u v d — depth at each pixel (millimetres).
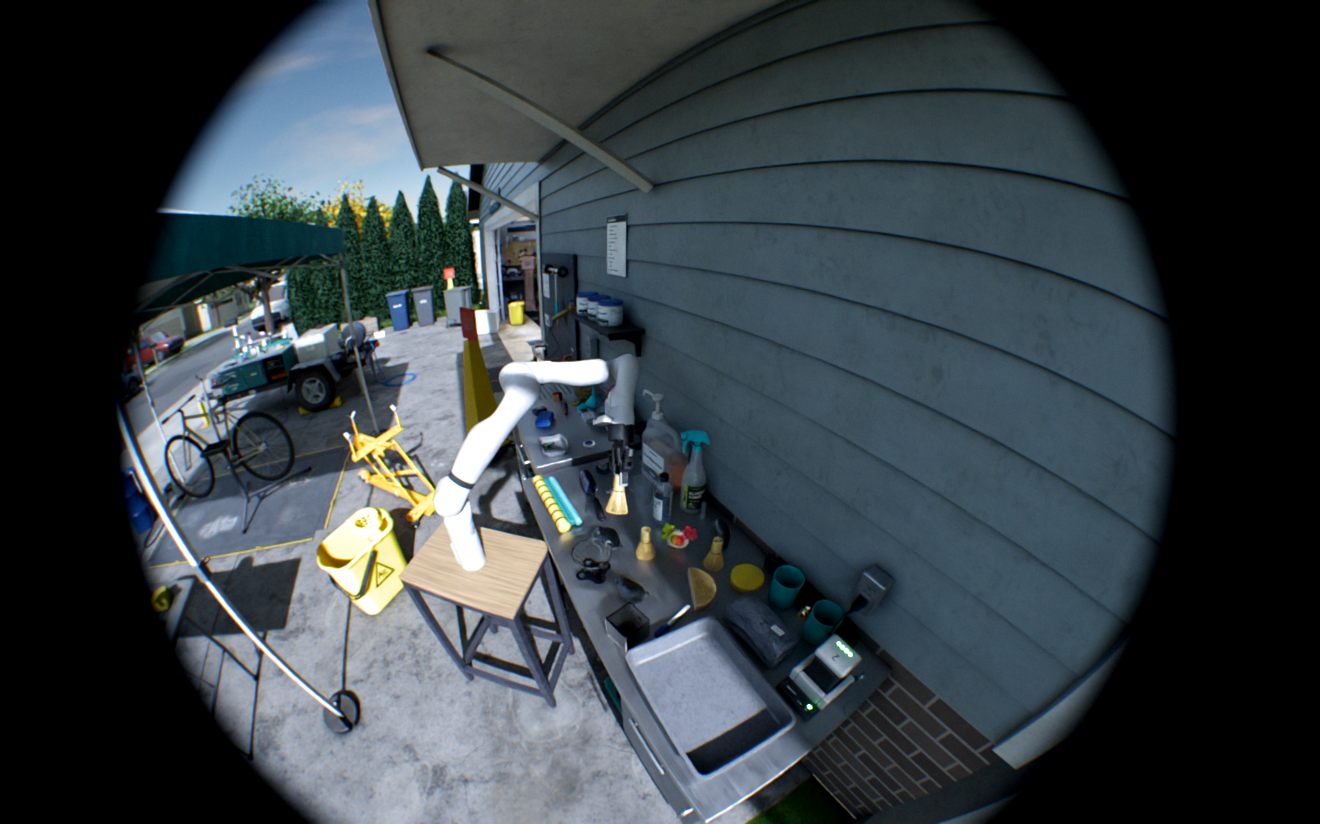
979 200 404
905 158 492
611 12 640
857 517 796
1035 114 244
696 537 1116
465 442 919
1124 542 240
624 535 1193
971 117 348
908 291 583
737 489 1210
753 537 1164
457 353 5904
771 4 546
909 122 455
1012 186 342
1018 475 441
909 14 322
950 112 378
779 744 574
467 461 914
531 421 1896
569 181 2028
